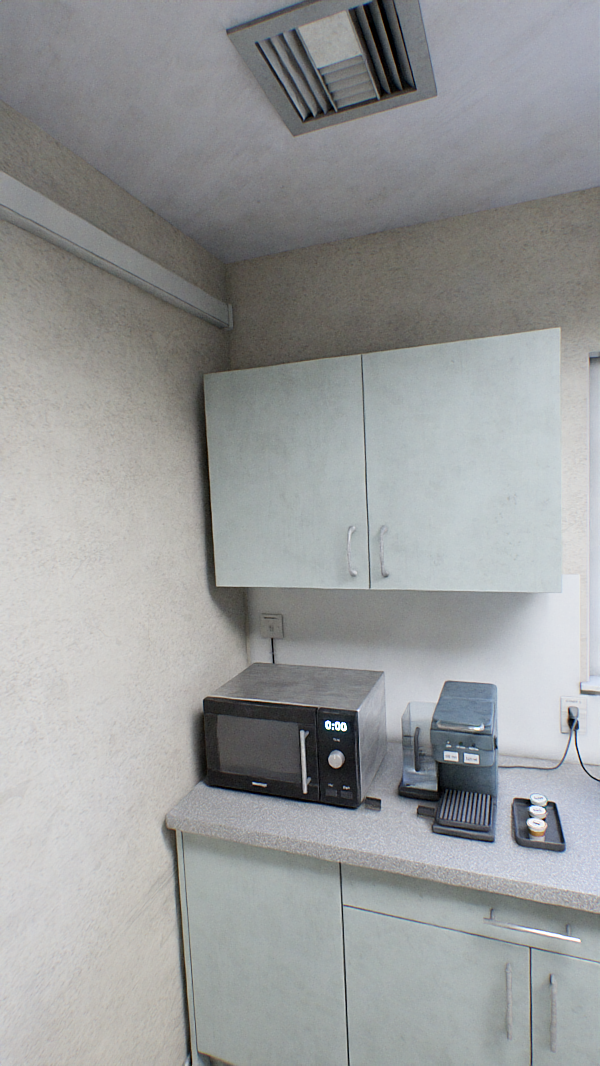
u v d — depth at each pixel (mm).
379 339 1852
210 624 1892
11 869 1141
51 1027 1234
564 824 1459
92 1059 1350
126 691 1482
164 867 1632
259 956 1576
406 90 1165
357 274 1855
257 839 1492
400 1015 1444
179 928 1700
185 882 1644
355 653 1990
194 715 1792
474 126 1300
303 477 1663
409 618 1909
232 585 1783
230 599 2025
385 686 1964
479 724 1379
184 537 1749
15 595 1158
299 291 1929
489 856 1349
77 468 1326
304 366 1627
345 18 976
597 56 1100
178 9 948
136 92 1138
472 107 1233
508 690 1820
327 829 1486
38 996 1202
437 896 1376
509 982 1291
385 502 1585
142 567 1551
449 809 1506
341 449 1614
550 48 1073
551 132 1336
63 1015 1266
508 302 1707
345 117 1232
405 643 1923
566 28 1027
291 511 1687
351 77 1134
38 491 1217
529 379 1425
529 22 1010
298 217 1697
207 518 1881
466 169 1478
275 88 1133
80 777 1324
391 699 1961
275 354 1983
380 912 1433
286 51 1059
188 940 1658
